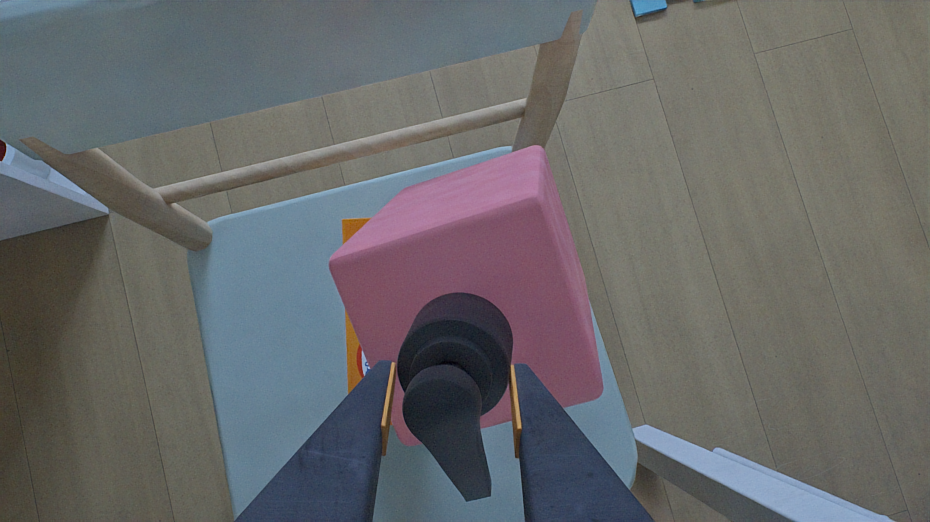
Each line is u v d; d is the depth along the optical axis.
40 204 0.979
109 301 1.092
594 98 1.186
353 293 0.231
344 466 0.162
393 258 0.226
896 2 1.244
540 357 0.228
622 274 1.150
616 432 0.669
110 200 0.493
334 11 0.363
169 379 1.083
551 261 0.221
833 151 1.201
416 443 0.246
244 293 0.663
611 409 0.671
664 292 1.150
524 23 0.427
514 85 1.180
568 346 0.228
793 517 0.591
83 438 1.064
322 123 1.150
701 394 1.132
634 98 1.191
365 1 0.362
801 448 1.131
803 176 1.191
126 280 1.098
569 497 0.156
